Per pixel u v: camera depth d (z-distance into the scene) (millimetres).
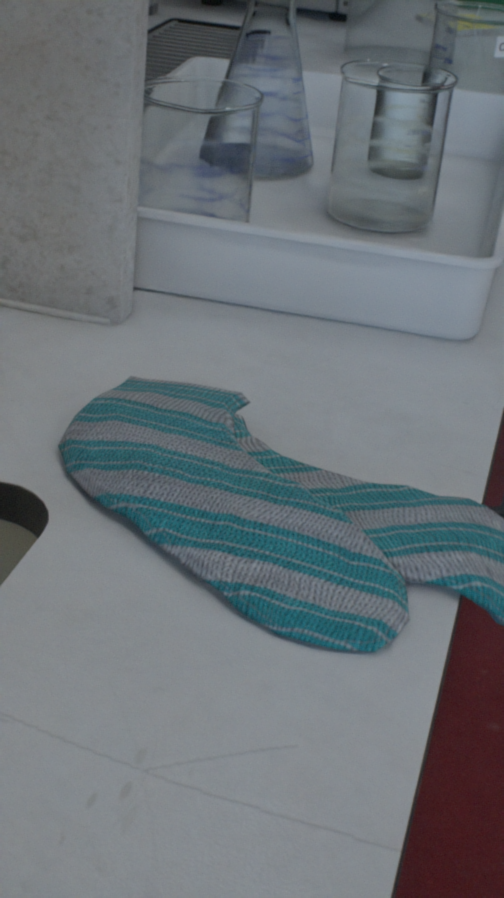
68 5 644
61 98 665
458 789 1705
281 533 506
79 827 385
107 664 453
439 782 1714
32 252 705
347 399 646
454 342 716
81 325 705
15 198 695
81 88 659
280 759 416
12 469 565
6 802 392
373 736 429
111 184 675
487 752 1772
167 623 475
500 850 1615
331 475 561
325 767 414
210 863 376
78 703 434
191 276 738
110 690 441
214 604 488
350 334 717
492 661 1949
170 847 381
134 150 672
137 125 669
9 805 391
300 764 415
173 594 492
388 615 474
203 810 394
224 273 732
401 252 695
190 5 1537
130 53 644
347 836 389
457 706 1853
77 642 462
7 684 440
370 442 608
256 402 637
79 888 365
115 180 674
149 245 736
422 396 654
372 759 419
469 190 956
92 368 659
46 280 709
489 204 929
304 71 1052
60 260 702
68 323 706
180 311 730
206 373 662
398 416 633
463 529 528
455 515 537
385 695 447
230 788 403
